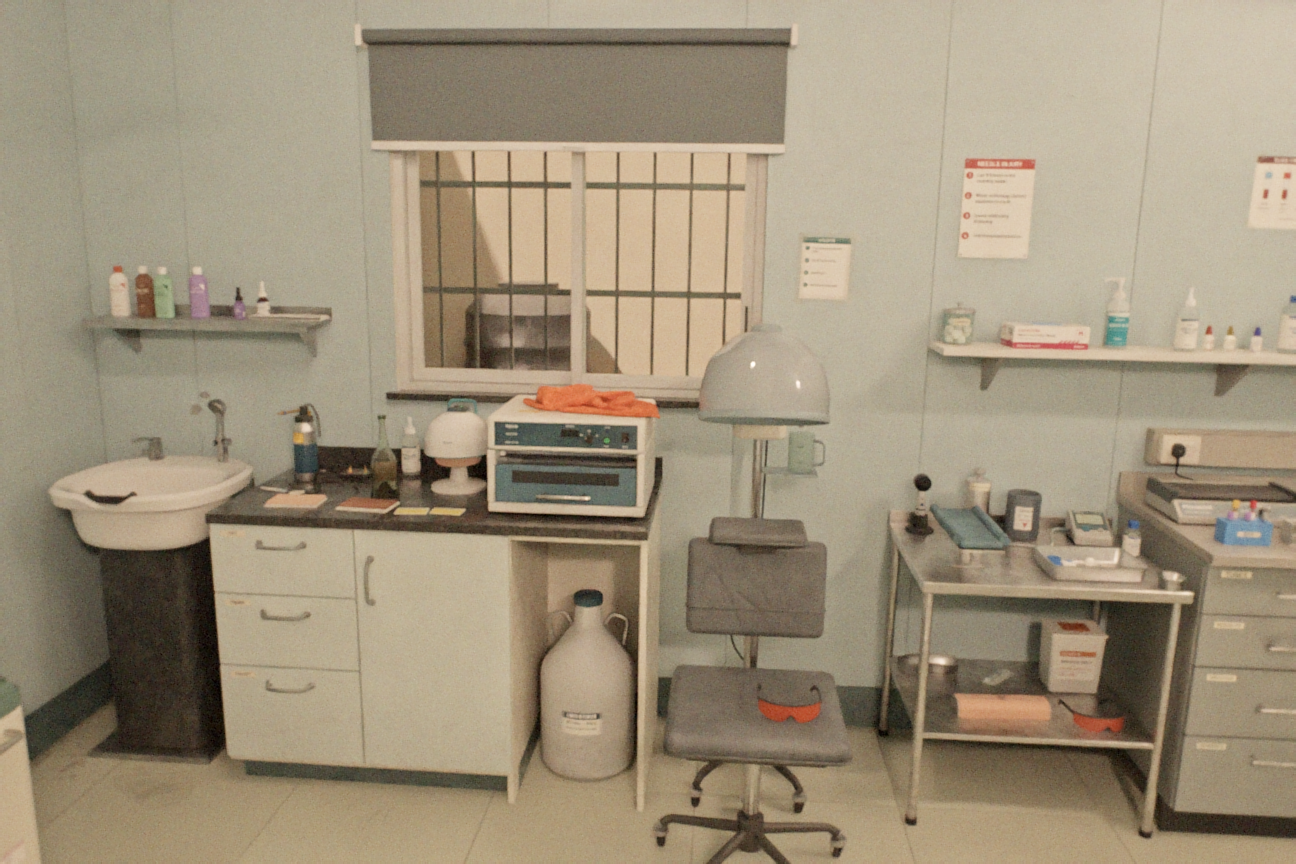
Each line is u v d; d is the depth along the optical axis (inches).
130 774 115.55
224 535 106.54
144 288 122.58
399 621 106.91
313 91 119.56
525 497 105.81
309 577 106.74
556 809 110.11
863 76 114.14
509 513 107.71
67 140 121.57
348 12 117.37
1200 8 109.78
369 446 128.08
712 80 114.65
